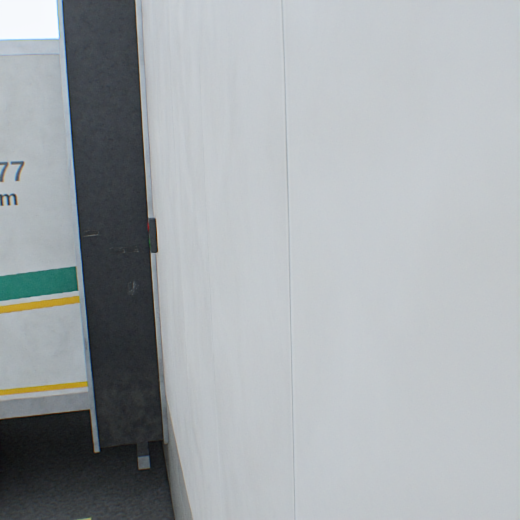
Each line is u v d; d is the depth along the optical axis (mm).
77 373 4910
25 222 4630
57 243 4709
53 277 4744
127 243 4571
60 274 4752
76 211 4436
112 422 4774
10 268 4660
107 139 4415
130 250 4585
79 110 4338
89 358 4635
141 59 4360
